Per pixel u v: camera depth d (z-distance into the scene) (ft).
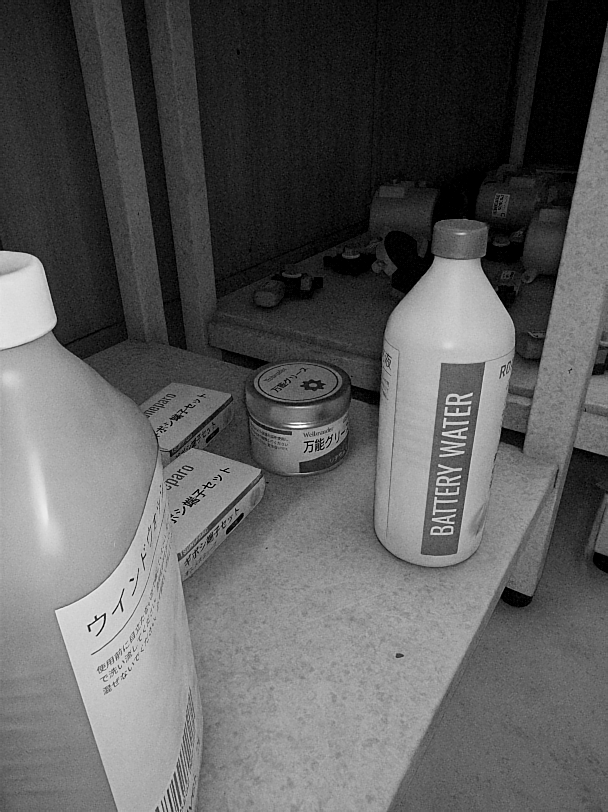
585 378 1.705
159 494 0.789
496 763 1.720
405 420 1.310
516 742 1.772
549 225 3.241
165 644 0.791
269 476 1.828
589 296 1.601
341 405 1.767
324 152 3.908
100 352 2.638
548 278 3.421
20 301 0.574
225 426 2.074
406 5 4.282
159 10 2.368
